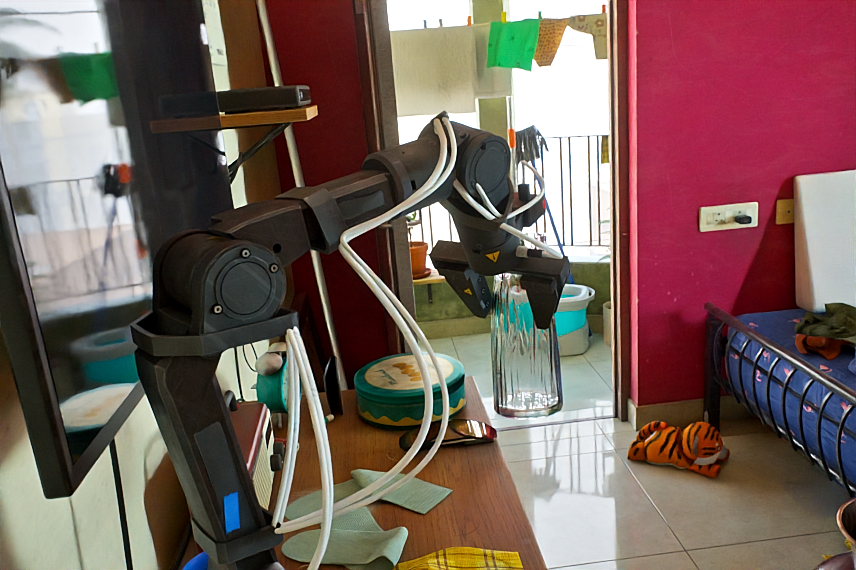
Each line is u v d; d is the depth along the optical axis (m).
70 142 0.554
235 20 1.843
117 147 0.657
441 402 1.180
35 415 0.481
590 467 2.531
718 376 2.517
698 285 2.635
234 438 0.522
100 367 0.568
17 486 0.578
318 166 2.389
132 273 0.662
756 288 2.661
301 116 1.213
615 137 2.569
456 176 0.626
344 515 0.950
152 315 0.538
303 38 2.282
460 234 0.697
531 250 0.707
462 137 0.616
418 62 3.144
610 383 3.196
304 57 2.297
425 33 3.113
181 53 0.927
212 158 1.046
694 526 2.163
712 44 2.414
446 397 0.515
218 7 1.632
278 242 0.516
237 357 1.409
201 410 0.500
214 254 0.472
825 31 2.440
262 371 1.183
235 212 0.532
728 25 2.403
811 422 2.121
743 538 2.091
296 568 0.856
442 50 3.139
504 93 3.272
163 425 0.512
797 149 2.538
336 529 0.919
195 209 0.917
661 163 2.502
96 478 0.728
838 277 2.523
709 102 2.463
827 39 2.448
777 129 2.512
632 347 2.727
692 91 2.448
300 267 2.471
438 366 0.518
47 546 0.616
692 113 2.468
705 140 2.497
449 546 0.874
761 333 2.392
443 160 0.589
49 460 0.490
